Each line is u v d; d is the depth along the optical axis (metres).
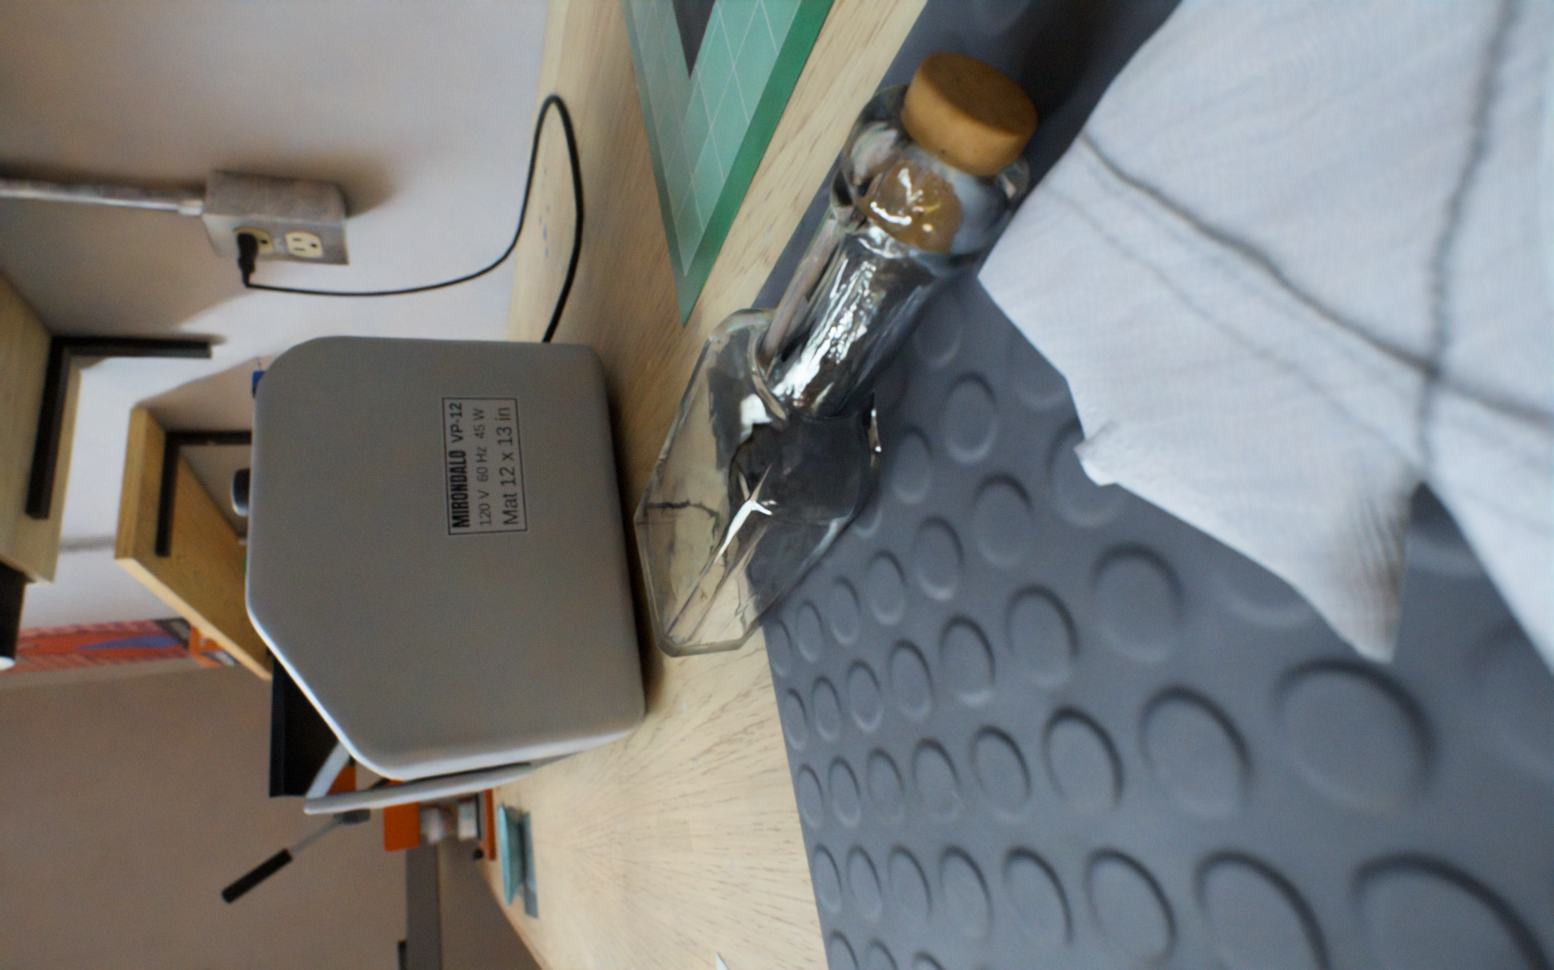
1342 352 0.071
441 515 0.338
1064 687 0.119
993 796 0.135
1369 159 0.069
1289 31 0.074
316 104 0.609
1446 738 0.074
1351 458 0.070
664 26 0.301
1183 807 0.101
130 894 2.056
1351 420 0.070
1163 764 0.103
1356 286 0.070
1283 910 0.089
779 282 0.209
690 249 0.282
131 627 1.795
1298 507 0.073
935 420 0.147
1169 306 0.084
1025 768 0.128
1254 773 0.092
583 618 0.343
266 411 0.329
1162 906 0.104
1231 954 0.095
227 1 0.524
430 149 0.669
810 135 0.195
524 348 0.382
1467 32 0.064
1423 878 0.076
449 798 2.394
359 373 0.349
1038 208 0.102
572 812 0.590
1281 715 0.089
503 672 0.323
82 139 0.602
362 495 0.330
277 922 2.137
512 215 0.761
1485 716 0.071
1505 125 0.061
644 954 0.390
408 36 0.570
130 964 2.004
